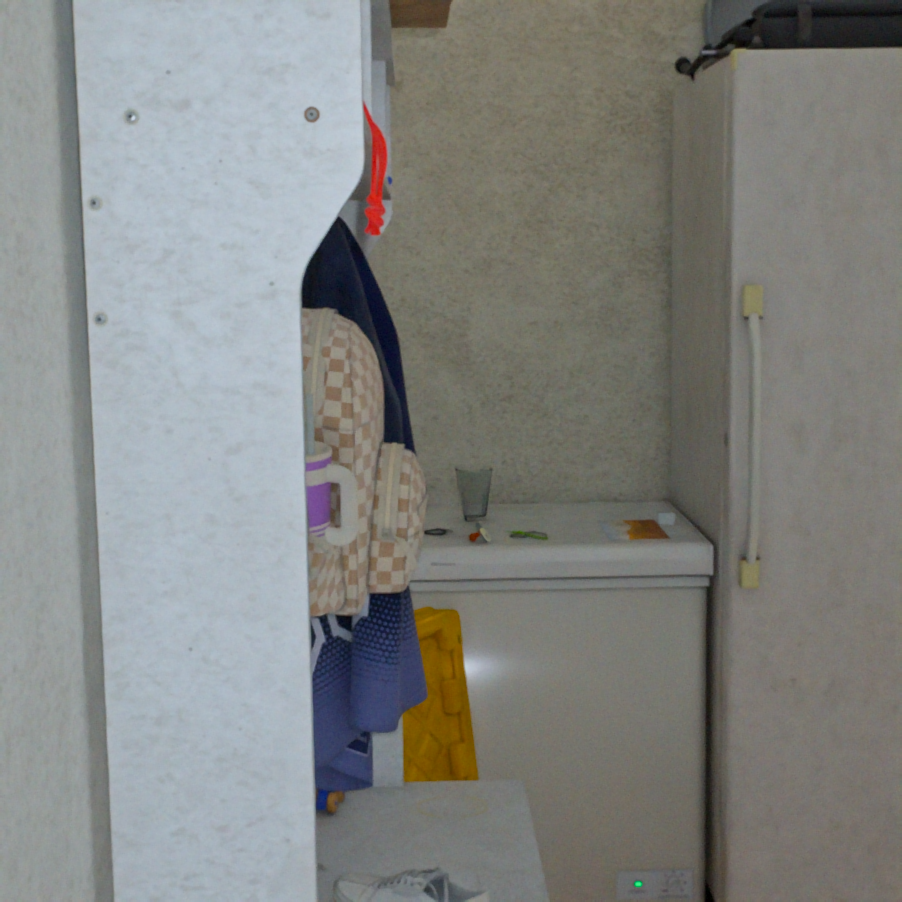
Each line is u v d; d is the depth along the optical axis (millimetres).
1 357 811
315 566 1784
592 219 3450
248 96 955
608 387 3501
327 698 2144
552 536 3075
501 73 3403
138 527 989
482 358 3485
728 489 2853
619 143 3429
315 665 2134
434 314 3469
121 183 960
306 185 963
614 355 3492
